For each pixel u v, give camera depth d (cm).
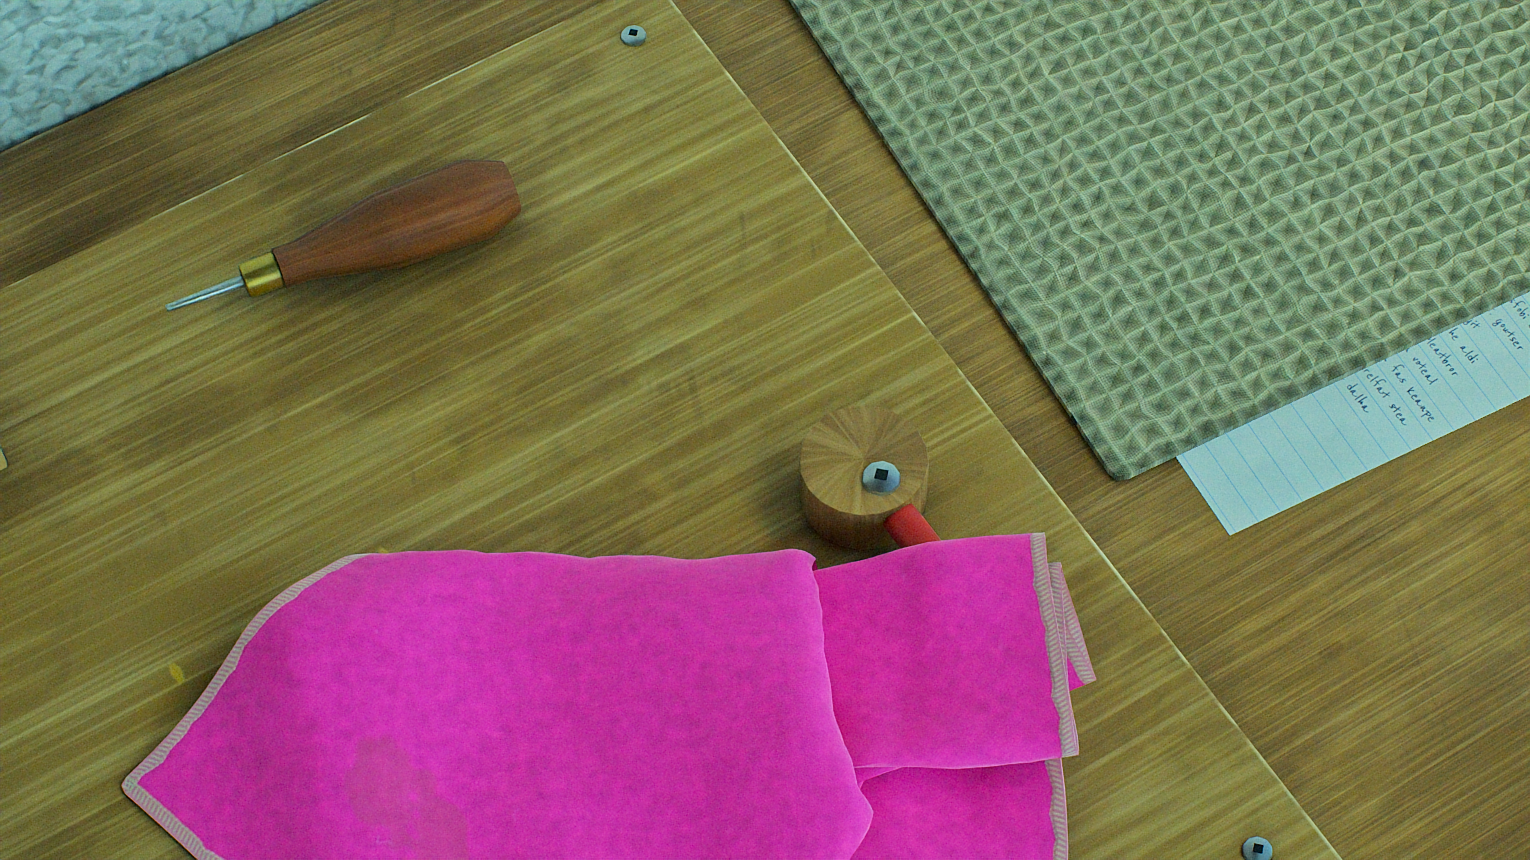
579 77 101.9
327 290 97.4
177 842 87.2
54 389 95.5
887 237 100.4
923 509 92.0
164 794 87.8
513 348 96.1
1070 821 87.1
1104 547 94.0
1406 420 96.2
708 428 94.4
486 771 87.0
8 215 101.4
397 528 92.6
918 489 90.4
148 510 93.1
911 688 87.2
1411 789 89.4
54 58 101.4
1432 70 103.3
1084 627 90.4
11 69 100.6
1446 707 90.9
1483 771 89.7
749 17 105.4
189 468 93.9
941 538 92.1
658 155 100.1
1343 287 98.6
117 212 101.4
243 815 87.1
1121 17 104.7
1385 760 90.0
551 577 90.3
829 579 89.3
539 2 105.9
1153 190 100.8
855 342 96.0
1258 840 86.5
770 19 105.4
